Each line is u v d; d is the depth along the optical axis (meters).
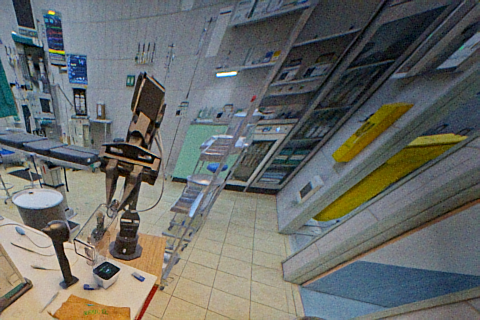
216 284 1.779
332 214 2.227
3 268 0.358
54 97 4.506
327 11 2.559
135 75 3.552
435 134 1.917
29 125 3.678
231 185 3.568
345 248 1.470
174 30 3.076
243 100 3.145
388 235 1.346
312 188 2.286
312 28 2.635
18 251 0.566
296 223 2.322
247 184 3.439
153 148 4.117
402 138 1.725
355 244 1.434
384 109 1.941
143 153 0.302
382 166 1.919
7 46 3.738
